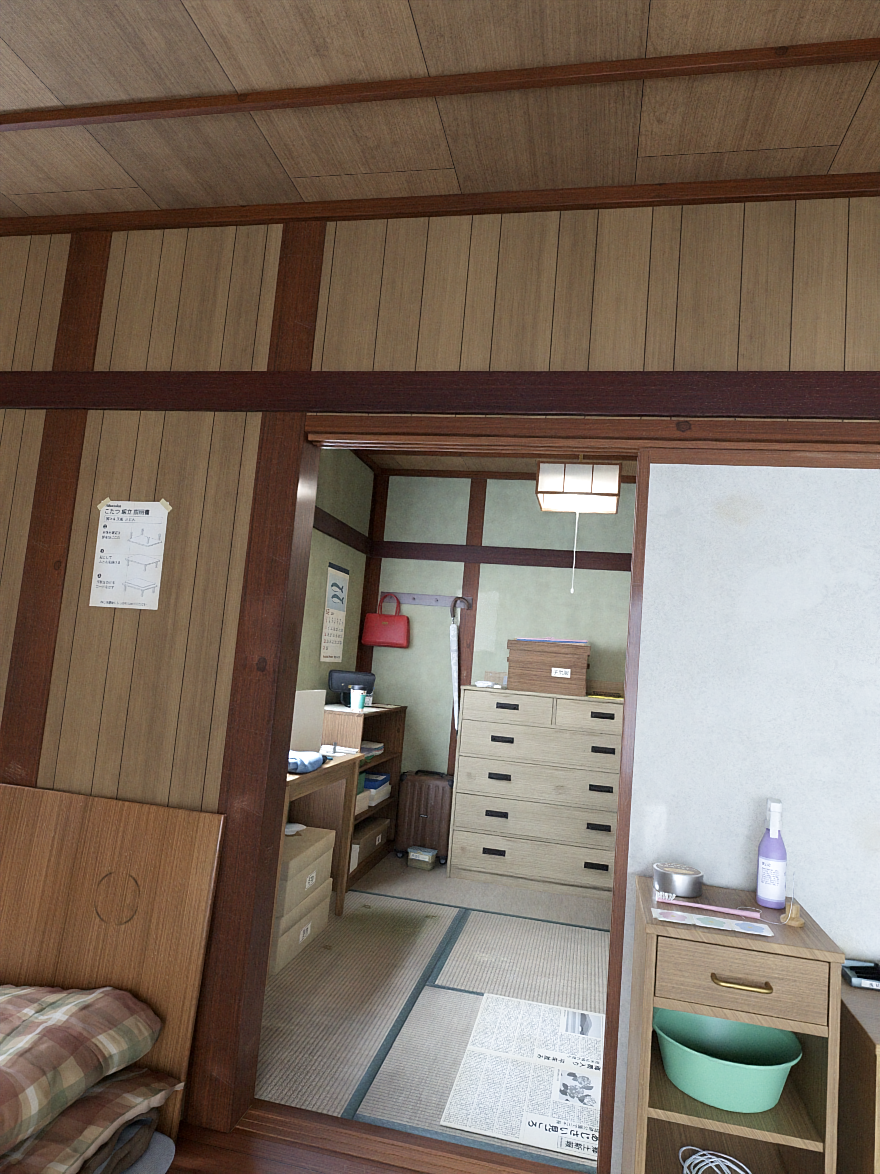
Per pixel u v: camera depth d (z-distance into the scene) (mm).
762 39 1419
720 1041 1551
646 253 1871
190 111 1705
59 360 2191
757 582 1755
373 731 4673
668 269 1854
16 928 1936
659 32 1423
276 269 2085
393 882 3949
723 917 1436
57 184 2078
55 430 2164
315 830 3264
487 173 1875
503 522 4740
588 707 4067
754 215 1826
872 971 1510
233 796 1918
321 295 2046
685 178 1831
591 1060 2300
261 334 2070
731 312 1810
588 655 4180
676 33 1422
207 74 1626
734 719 1730
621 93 1581
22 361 2227
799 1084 1432
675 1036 1544
